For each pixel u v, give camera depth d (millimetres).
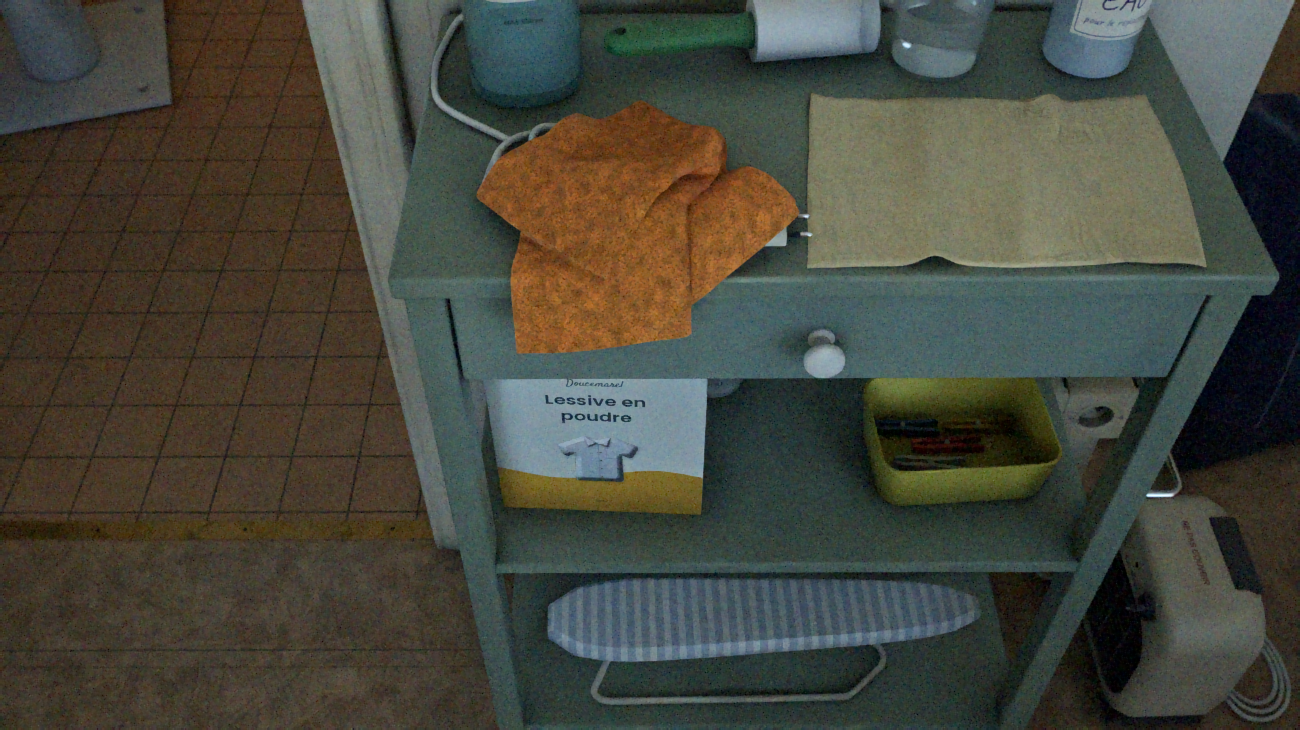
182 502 1735
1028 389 1182
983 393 1201
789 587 1345
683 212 793
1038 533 1131
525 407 1040
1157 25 1068
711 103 952
